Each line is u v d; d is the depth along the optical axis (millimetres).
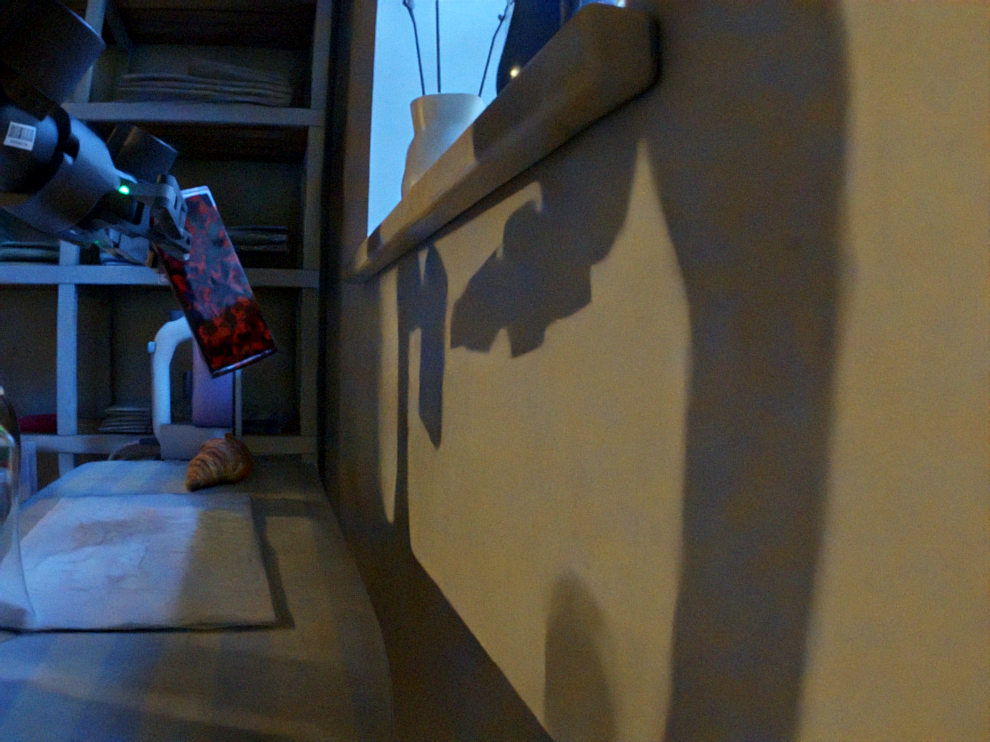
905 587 152
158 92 1346
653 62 257
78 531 598
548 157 374
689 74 243
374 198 1055
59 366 1284
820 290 184
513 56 464
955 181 139
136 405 1432
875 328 165
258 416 1478
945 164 141
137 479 890
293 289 1653
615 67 253
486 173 403
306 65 1751
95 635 384
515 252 425
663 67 260
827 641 177
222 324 623
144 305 1681
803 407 191
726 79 222
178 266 604
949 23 134
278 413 1589
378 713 333
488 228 477
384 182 1059
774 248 203
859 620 166
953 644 136
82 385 1644
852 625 168
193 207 627
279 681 350
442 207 502
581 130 321
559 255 361
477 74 1092
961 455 139
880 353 164
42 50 361
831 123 177
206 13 1503
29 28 356
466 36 1085
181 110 1327
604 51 251
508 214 437
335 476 1525
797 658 188
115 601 434
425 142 841
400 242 666
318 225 1415
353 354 1210
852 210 172
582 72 256
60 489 800
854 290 172
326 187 1794
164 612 428
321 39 1400
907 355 155
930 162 146
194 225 624
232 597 461
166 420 1145
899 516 156
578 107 287
